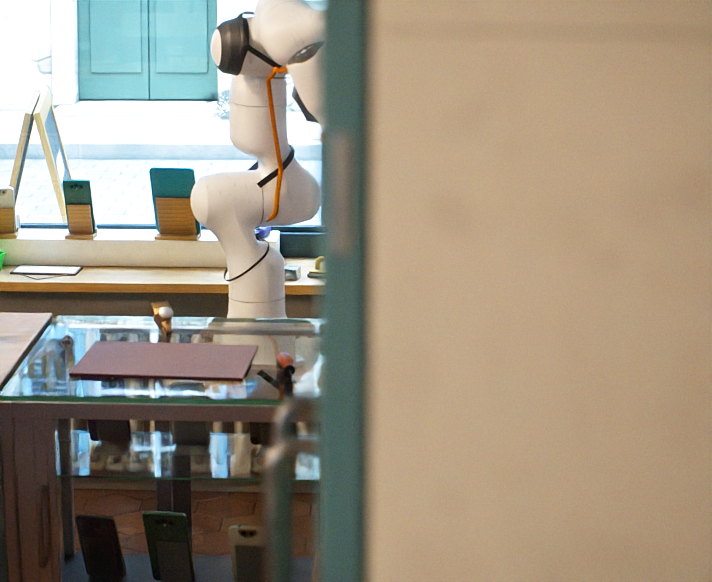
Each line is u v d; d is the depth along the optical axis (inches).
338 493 25.35
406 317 24.72
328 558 25.57
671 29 23.74
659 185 24.21
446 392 24.94
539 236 24.42
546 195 24.29
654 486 25.16
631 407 24.92
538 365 24.82
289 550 37.75
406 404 24.99
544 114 24.05
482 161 24.21
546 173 24.22
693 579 25.46
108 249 200.45
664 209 24.29
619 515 25.27
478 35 23.83
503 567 25.49
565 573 25.49
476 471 25.18
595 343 24.73
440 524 25.37
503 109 24.05
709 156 24.11
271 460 34.35
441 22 23.81
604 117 24.03
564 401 24.92
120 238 200.72
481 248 24.47
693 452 25.04
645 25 23.74
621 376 24.82
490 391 24.92
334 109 24.15
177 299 202.94
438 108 24.07
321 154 24.29
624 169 24.18
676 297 24.55
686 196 24.24
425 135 24.15
